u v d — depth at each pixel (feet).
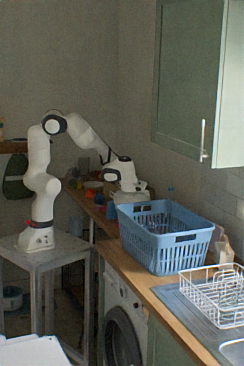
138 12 11.027
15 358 5.486
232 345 5.717
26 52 11.456
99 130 12.597
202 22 6.690
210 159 6.699
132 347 7.385
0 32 11.139
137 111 11.463
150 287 6.922
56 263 8.281
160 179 10.597
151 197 10.179
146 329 7.113
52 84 11.863
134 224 7.561
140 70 11.148
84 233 13.156
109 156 8.637
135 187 8.515
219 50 6.316
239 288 7.022
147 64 10.788
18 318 11.710
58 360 5.473
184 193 9.655
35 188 8.417
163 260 7.184
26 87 11.652
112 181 8.480
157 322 6.519
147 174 11.197
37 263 8.021
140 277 7.239
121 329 7.620
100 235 13.123
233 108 6.573
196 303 6.446
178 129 7.528
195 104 7.012
